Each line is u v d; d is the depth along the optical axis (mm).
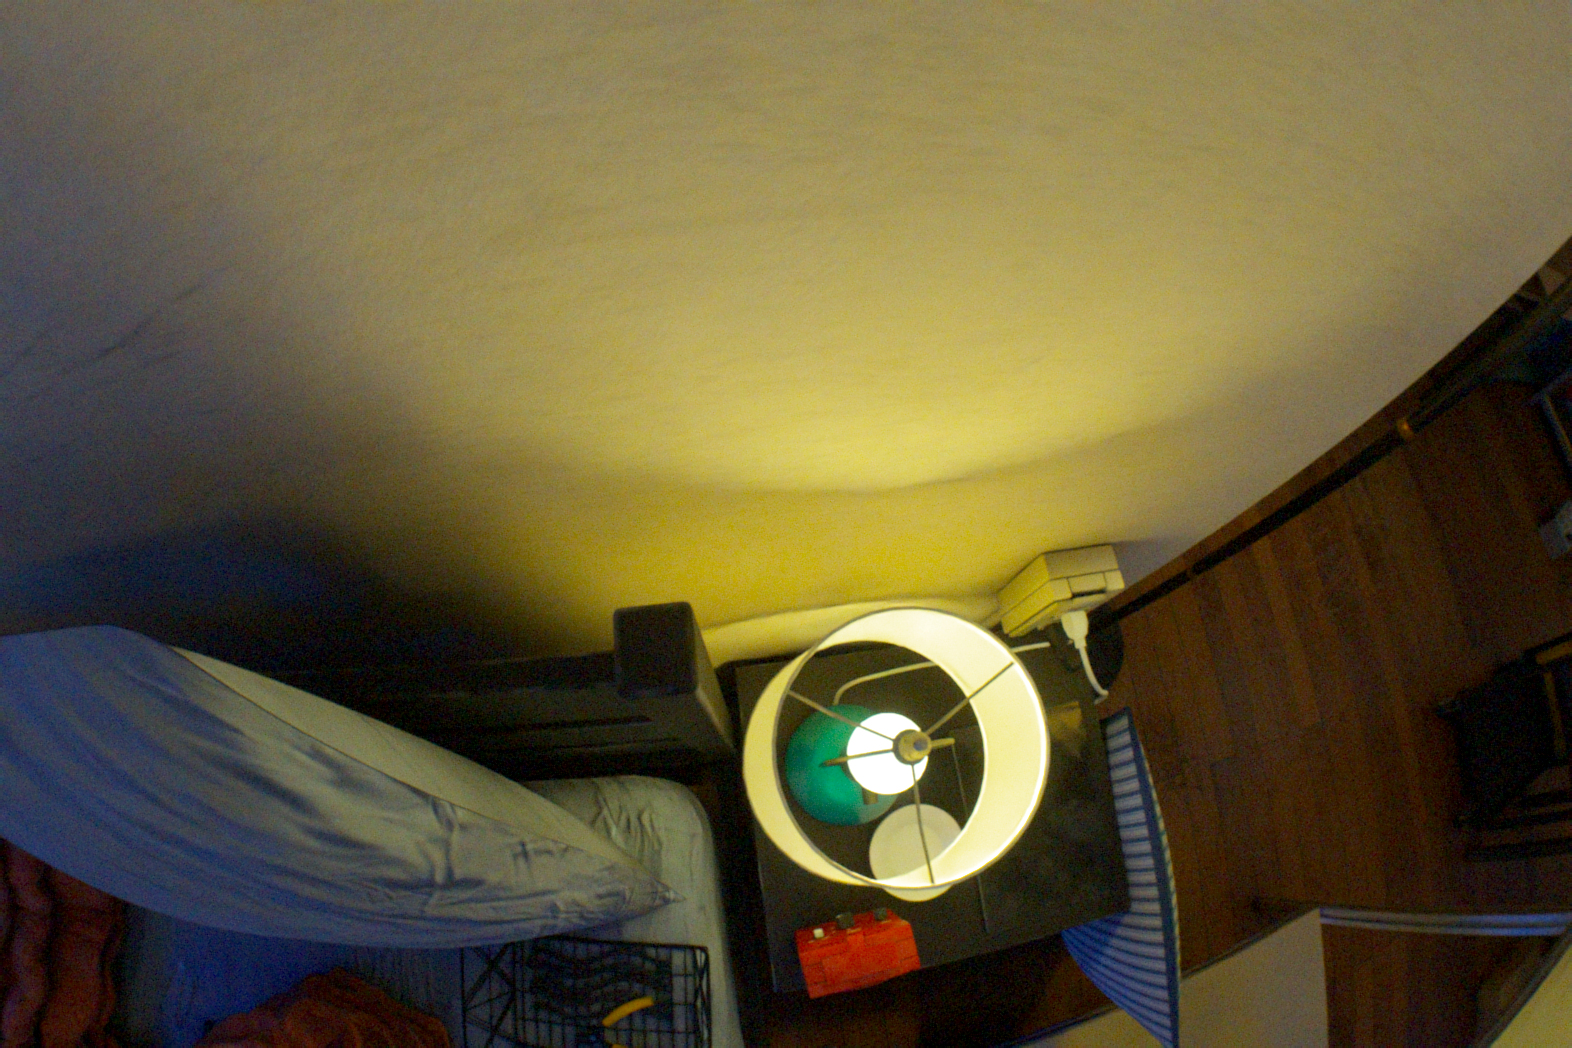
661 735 531
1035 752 377
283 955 569
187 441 219
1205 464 391
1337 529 1445
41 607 355
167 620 425
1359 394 311
